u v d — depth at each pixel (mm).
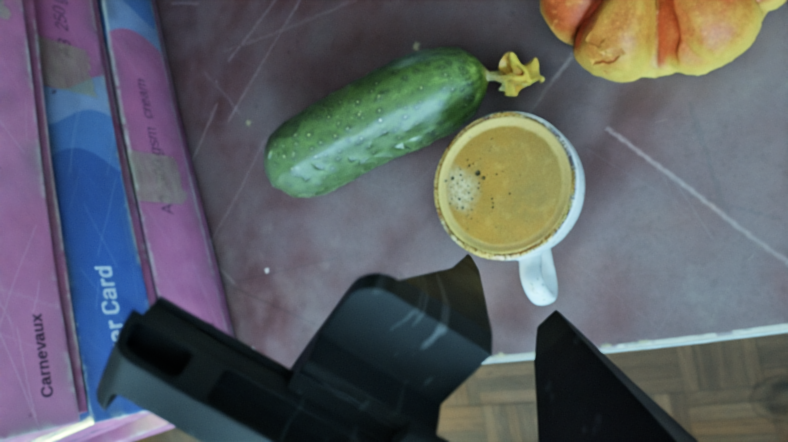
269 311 359
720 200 230
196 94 410
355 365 104
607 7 220
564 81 267
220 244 387
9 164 271
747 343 849
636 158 248
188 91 415
